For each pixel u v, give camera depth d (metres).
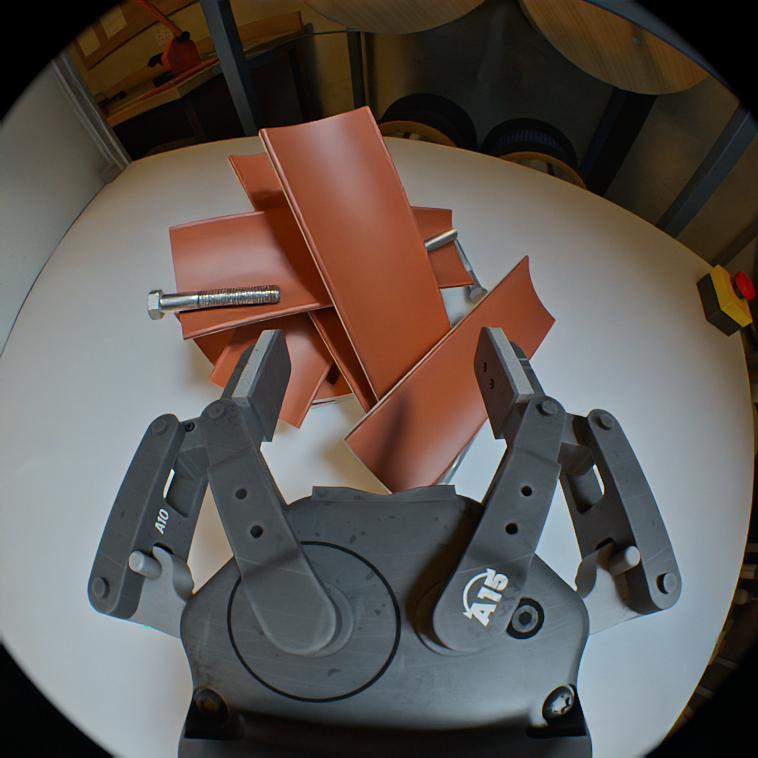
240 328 0.170
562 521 0.189
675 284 0.258
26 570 0.159
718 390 0.210
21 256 0.276
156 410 0.230
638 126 0.585
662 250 0.277
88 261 0.315
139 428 0.224
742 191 0.448
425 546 0.052
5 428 0.229
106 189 0.400
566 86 0.609
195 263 0.138
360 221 0.154
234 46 0.288
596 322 0.241
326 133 0.128
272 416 0.099
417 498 0.061
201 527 0.197
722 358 0.223
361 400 0.190
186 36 0.332
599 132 0.647
